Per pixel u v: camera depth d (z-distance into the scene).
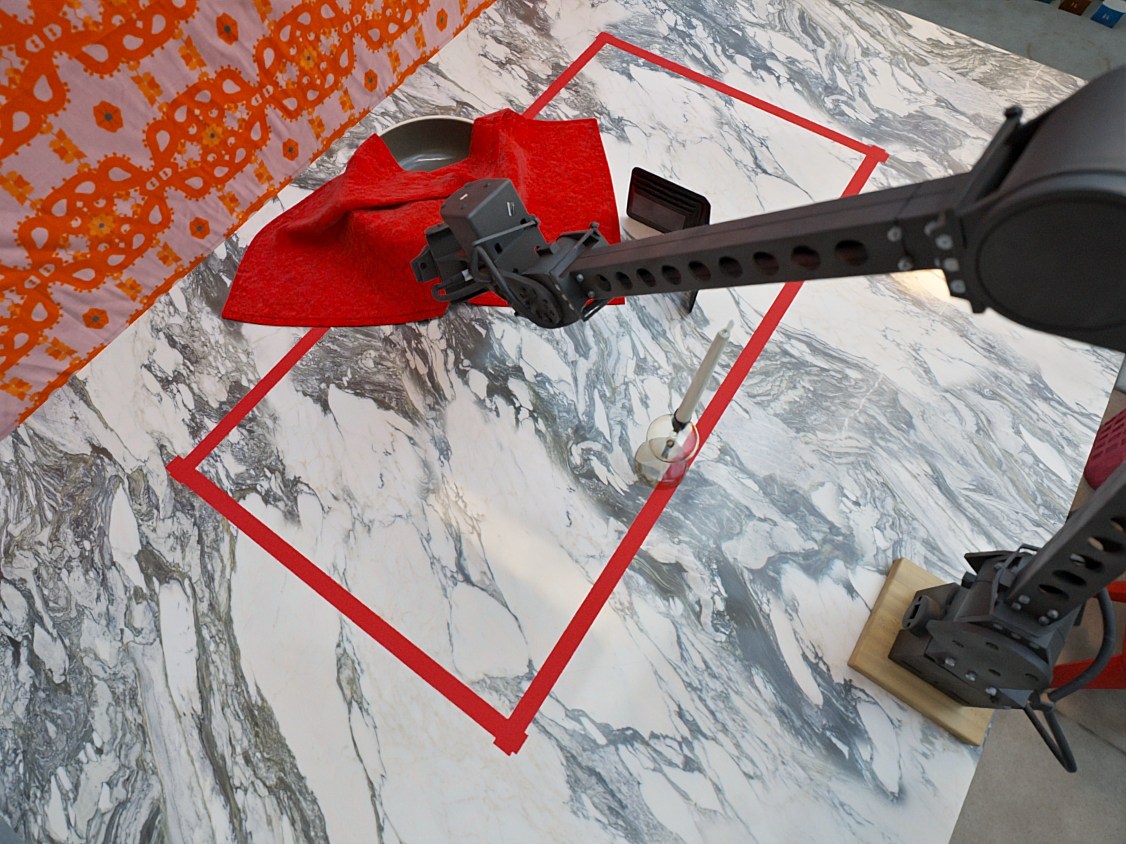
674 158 0.917
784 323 0.795
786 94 0.969
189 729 0.613
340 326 0.804
